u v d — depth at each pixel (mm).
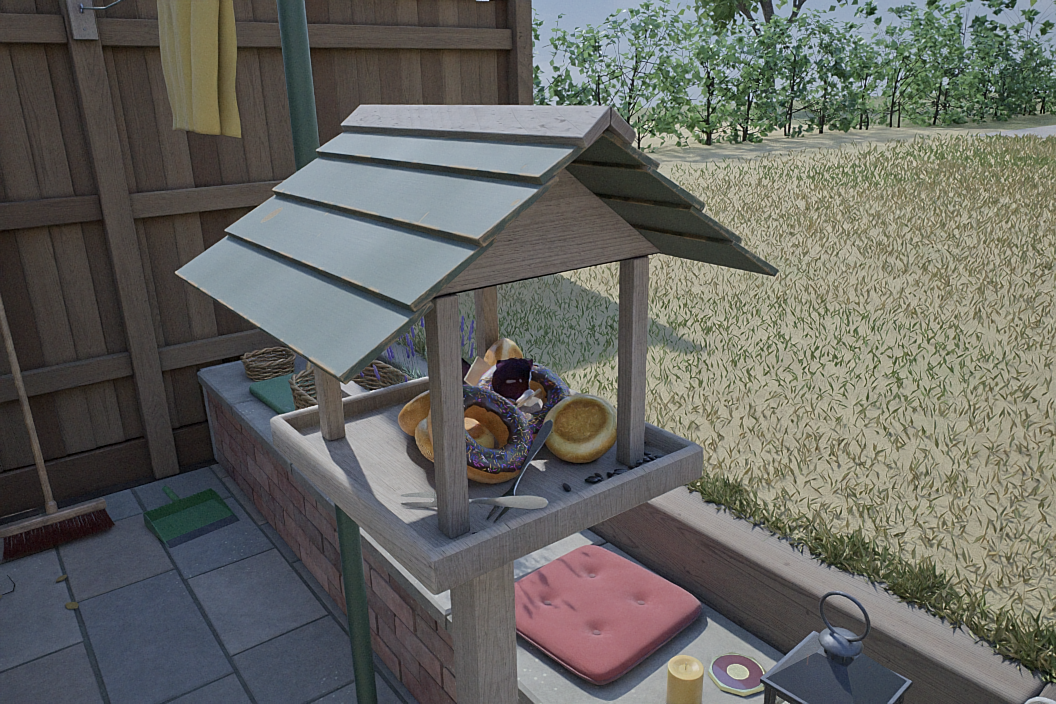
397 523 620
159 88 2787
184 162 2889
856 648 1076
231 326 3146
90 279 2796
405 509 680
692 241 704
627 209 703
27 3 2497
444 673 1724
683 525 1615
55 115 2614
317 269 601
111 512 2811
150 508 2831
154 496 2916
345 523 1482
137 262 2808
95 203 2711
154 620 2226
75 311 2801
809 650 1134
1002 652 1208
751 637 1502
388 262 551
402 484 724
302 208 725
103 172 2675
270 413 2611
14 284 2664
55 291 2742
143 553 2554
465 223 531
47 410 2819
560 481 722
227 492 2933
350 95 3207
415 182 634
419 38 3278
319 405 815
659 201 649
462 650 859
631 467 736
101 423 2945
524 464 715
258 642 2128
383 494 707
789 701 1100
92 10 2522
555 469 745
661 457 719
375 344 481
